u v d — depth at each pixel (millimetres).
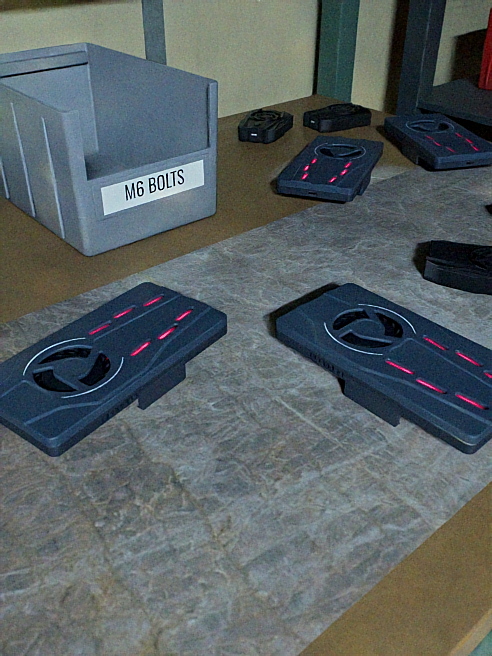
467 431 341
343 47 955
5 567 302
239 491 340
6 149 603
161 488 342
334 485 344
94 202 532
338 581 296
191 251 568
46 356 396
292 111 928
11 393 366
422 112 1077
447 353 396
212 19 875
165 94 626
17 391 367
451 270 507
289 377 420
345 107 876
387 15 1097
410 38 1021
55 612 283
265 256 558
